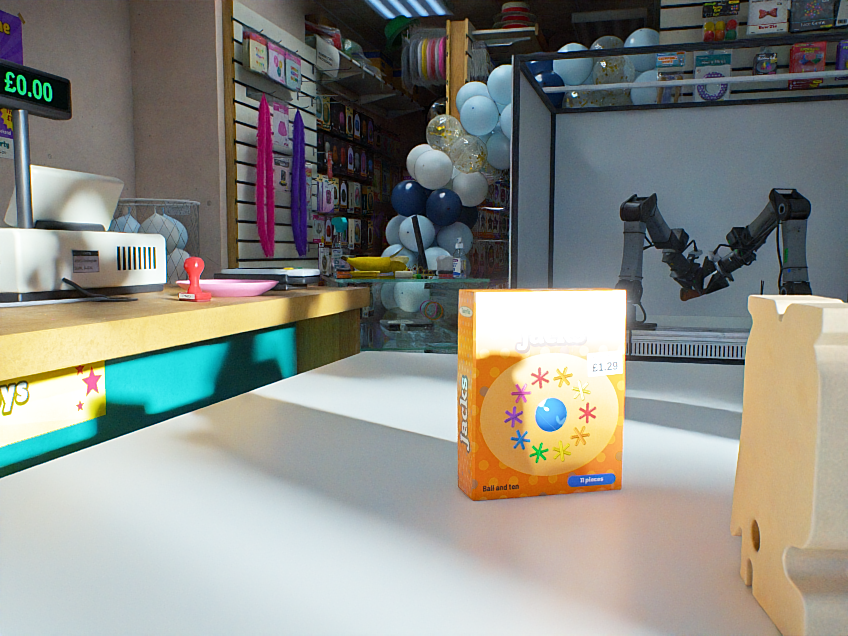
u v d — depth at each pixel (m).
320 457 0.659
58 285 1.170
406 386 1.003
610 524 0.500
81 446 1.020
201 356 1.292
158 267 1.408
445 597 0.395
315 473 0.612
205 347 1.303
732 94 3.777
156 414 1.176
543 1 6.470
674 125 3.533
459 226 4.348
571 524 0.500
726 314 3.540
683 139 3.528
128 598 0.394
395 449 0.686
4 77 1.083
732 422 0.800
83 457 0.660
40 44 3.575
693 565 0.437
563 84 4.115
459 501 0.544
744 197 3.483
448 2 6.366
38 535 0.481
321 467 0.629
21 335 0.717
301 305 1.303
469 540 0.472
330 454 0.669
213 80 4.087
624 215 2.705
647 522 0.505
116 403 1.086
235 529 0.490
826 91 3.680
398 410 0.853
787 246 2.574
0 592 0.403
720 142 3.490
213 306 1.059
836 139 3.374
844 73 2.970
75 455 0.666
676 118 3.529
